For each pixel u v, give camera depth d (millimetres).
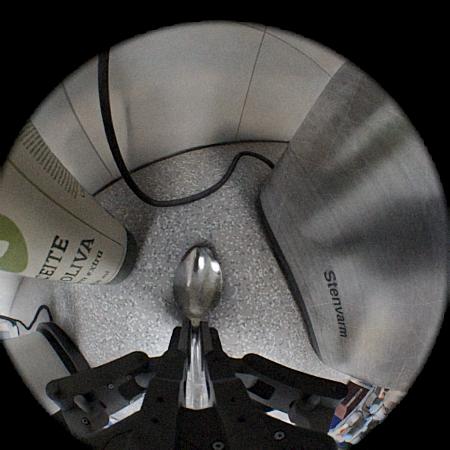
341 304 61
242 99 91
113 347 85
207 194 131
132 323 97
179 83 51
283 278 123
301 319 115
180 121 102
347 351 54
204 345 65
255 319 111
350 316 53
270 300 117
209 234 125
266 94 83
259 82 63
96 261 57
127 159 114
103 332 88
